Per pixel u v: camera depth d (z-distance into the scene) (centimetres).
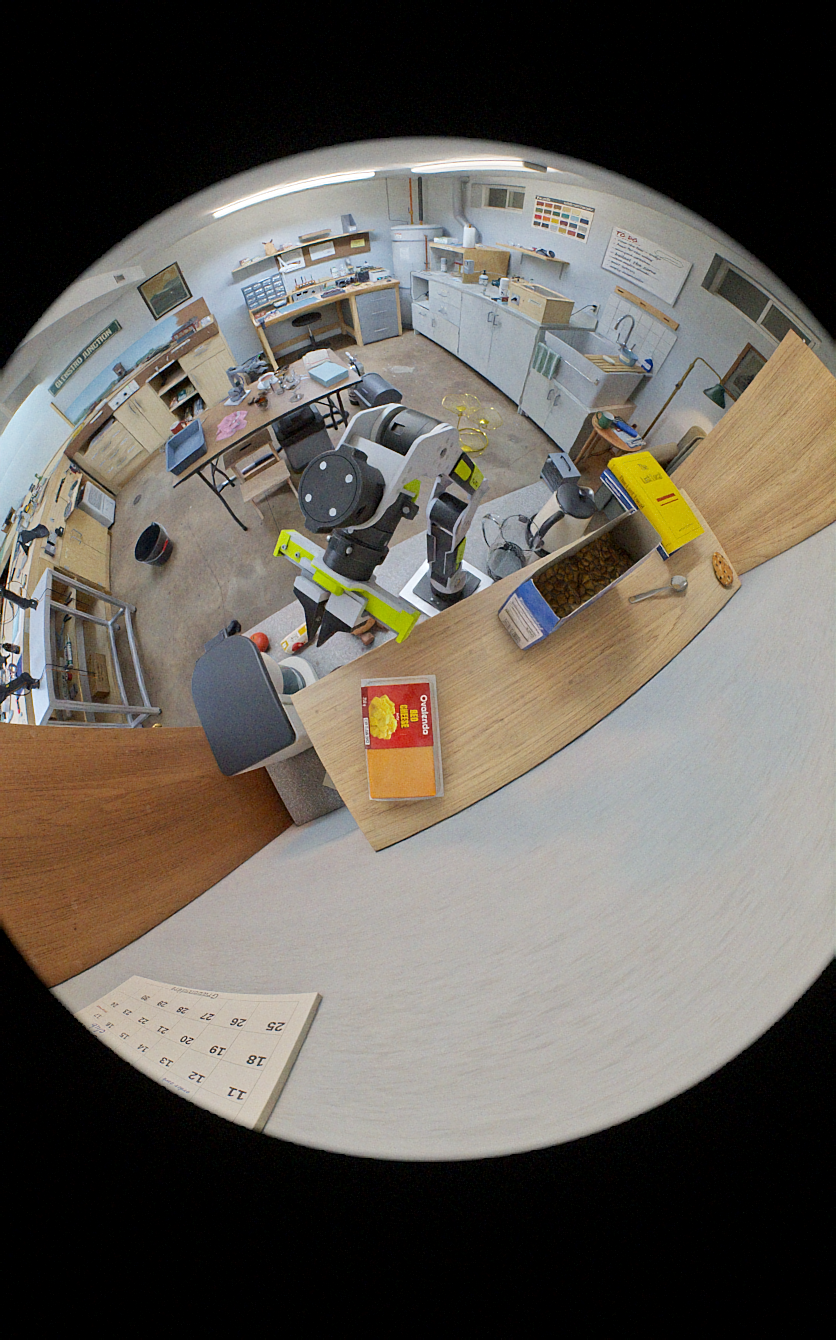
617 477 41.6
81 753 29.4
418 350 236.2
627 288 78.5
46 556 106.9
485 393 220.2
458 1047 5.4
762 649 19.8
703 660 30.3
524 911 13.8
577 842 17.7
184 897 34.1
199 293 102.0
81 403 106.3
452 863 24.4
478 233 102.5
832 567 13.9
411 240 121.4
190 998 8.0
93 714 160.9
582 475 203.2
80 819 22.6
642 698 35.1
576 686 38.6
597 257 68.6
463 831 30.3
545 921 12.0
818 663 10.4
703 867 8.4
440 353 234.6
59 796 20.4
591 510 72.0
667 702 28.5
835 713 6.5
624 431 147.5
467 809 36.2
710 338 62.8
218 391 205.5
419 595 87.7
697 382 97.9
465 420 212.8
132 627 186.3
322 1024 7.9
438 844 30.0
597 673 38.8
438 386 222.1
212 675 53.8
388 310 203.0
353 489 20.9
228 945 18.6
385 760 33.4
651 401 142.9
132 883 25.5
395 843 36.1
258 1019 7.4
